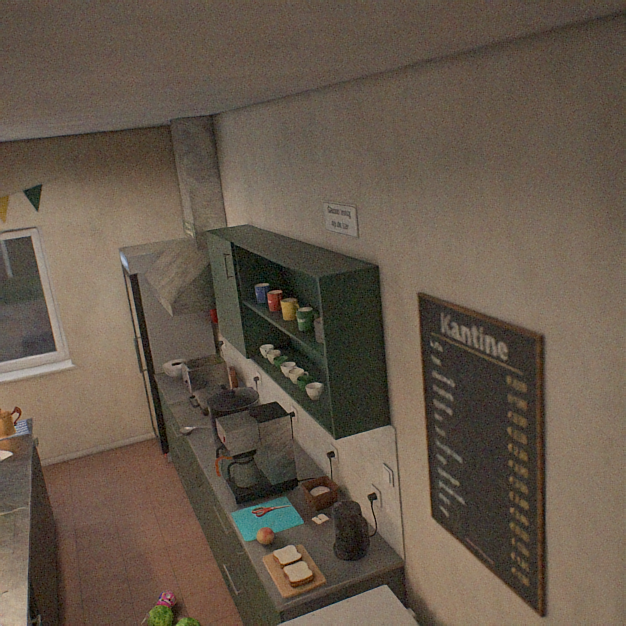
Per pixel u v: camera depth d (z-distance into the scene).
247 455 3.480
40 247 5.855
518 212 1.740
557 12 1.224
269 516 3.352
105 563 4.588
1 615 2.840
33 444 4.829
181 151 4.490
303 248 3.116
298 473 3.746
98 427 6.244
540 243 1.685
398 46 1.507
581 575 1.800
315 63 1.693
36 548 3.752
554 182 1.595
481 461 2.137
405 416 2.622
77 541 4.884
